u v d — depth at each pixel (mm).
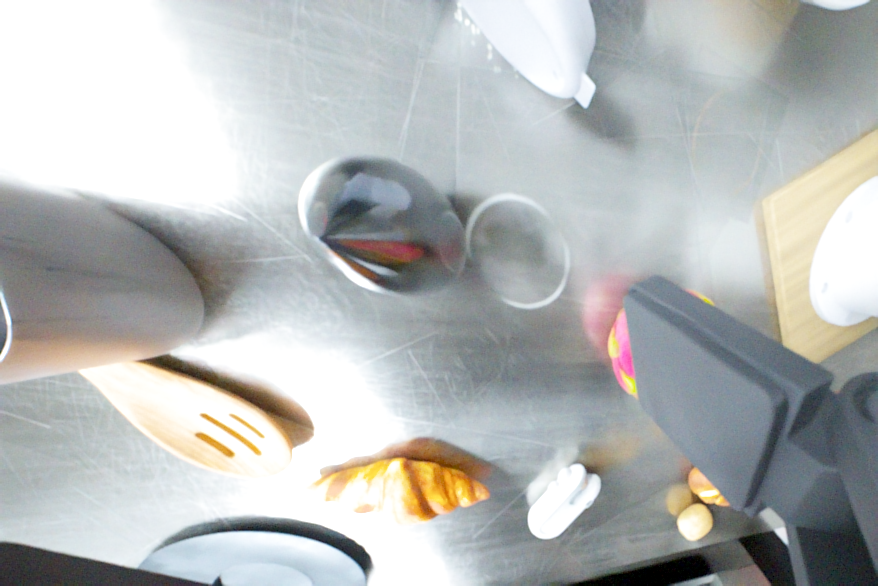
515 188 202
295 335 206
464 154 187
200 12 137
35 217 116
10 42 128
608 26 178
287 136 163
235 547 257
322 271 194
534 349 260
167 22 136
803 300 303
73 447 201
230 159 161
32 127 139
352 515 287
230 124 155
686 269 265
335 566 297
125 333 140
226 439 216
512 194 203
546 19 127
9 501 205
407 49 160
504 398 274
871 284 256
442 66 166
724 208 249
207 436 215
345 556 295
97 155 148
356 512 253
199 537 244
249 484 246
